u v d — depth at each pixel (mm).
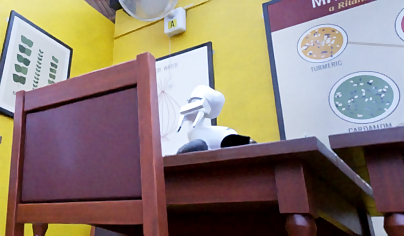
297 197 855
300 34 2163
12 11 2521
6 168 2217
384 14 1910
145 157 781
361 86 1858
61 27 2853
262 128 2127
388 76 1797
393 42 1837
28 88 2454
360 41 1937
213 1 2705
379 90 1801
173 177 1099
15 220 982
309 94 2007
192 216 1580
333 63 1985
